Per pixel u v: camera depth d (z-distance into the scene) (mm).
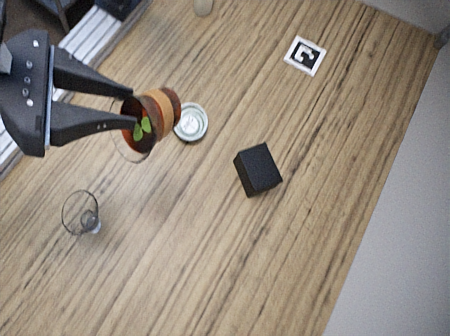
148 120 305
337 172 530
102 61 676
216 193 537
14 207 564
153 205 539
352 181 522
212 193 538
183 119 591
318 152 548
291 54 636
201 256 498
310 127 568
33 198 567
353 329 387
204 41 673
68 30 1603
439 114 478
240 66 637
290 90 603
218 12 702
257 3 701
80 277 504
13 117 219
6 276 516
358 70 606
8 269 521
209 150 570
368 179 520
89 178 572
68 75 280
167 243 512
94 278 501
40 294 500
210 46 666
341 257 477
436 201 377
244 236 504
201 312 467
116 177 567
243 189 535
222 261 492
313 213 507
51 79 273
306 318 450
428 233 359
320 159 542
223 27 683
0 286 511
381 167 526
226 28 681
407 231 395
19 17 1887
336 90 593
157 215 532
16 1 1947
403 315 327
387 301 359
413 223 393
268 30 667
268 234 501
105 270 504
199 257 498
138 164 573
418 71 592
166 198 542
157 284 488
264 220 511
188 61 656
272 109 591
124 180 563
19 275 515
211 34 679
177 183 551
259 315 458
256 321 455
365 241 472
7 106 220
